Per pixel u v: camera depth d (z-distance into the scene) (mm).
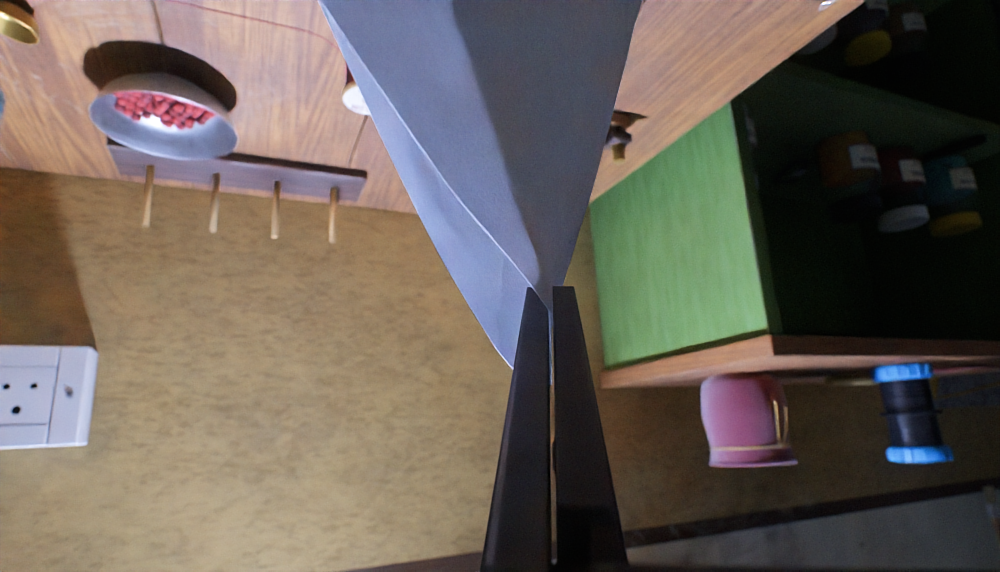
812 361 573
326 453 609
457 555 637
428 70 87
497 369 713
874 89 712
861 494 913
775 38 428
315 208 671
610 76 147
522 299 136
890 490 942
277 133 519
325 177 582
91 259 567
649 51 434
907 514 944
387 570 604
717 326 587
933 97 963
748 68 462
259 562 560
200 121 468
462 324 709
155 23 381
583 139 132
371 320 664
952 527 981
